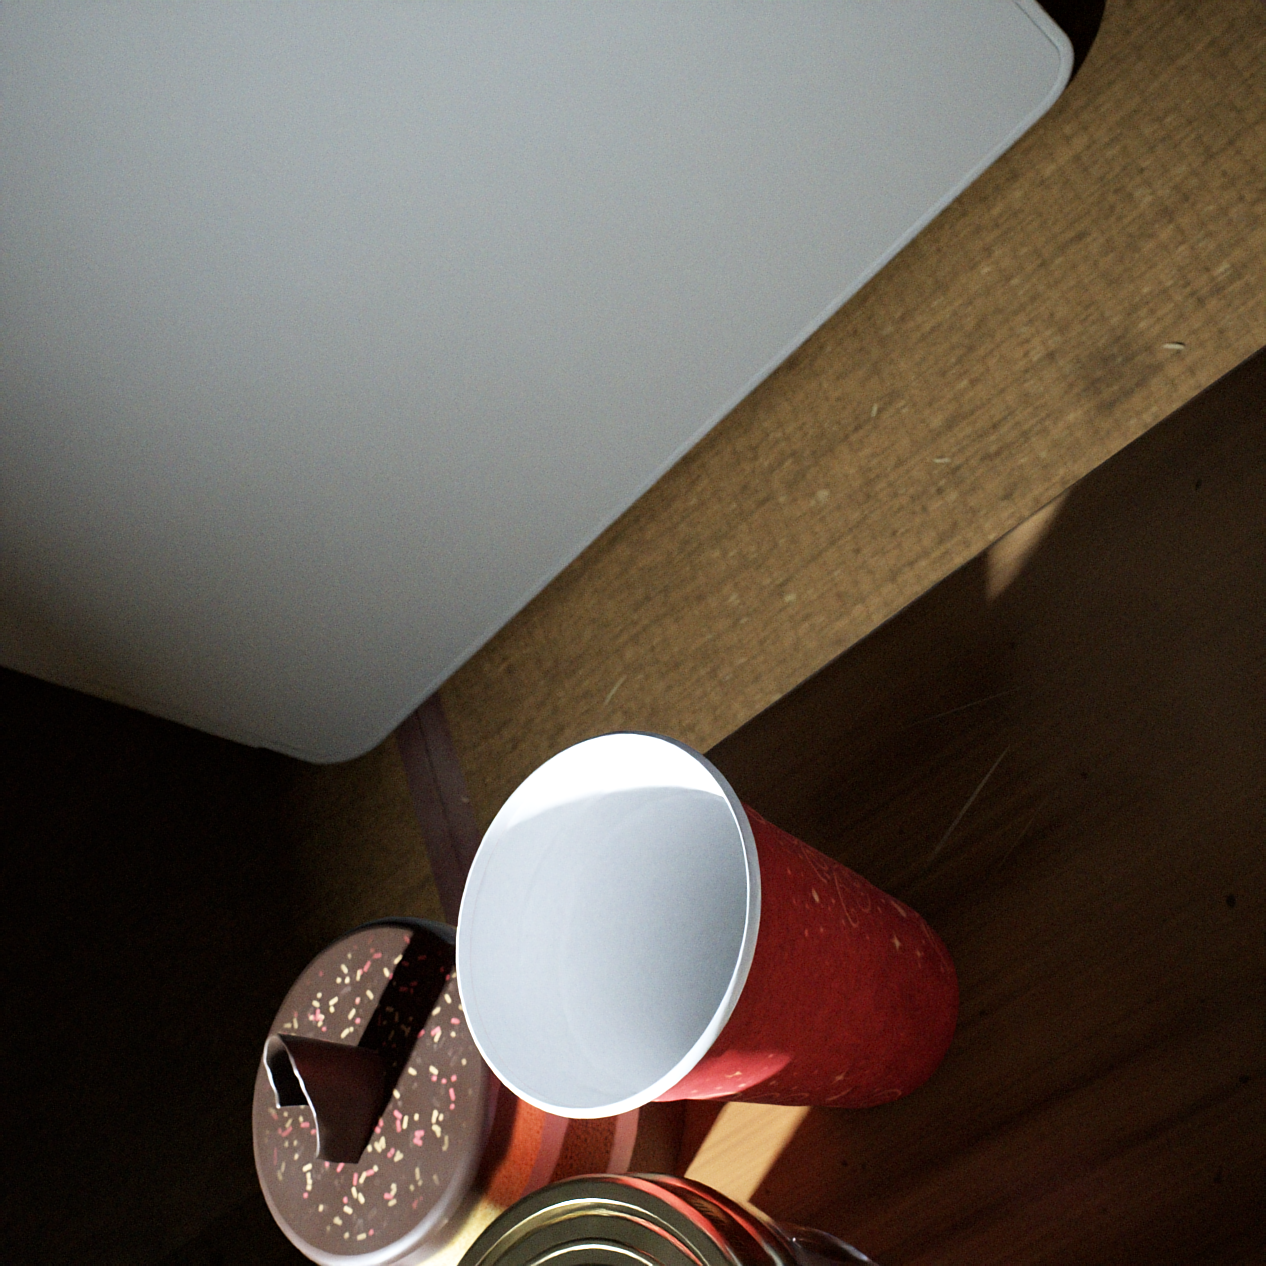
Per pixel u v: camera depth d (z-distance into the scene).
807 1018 0.418
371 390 1.373
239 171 1.206
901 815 0.503
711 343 1.465
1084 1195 0.443
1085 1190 0.443
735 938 0.489
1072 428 1.345
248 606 1.484
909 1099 0.477
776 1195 0.492
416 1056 0.478
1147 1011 0.447
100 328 1.252
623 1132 0.495
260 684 1.553
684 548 1.534
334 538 1.466
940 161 1.419
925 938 0.469
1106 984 0.455
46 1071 1.831
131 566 1.410
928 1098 0.474
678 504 1.552
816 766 0.524
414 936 0.491
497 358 1.396
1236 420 0.478
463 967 0.431
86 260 1.212
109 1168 1.734
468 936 0.435
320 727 1.619
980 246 1.442
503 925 0.441
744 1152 0.502
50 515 1.348
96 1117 1.767
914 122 1.383
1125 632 0.479
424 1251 0.466
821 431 1.483
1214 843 0.449
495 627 1.610
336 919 1.652
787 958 0.405
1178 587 0.474
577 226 1.336
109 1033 1.791
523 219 1.314
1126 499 0.490
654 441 1.520
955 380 1.419
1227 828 0.448
